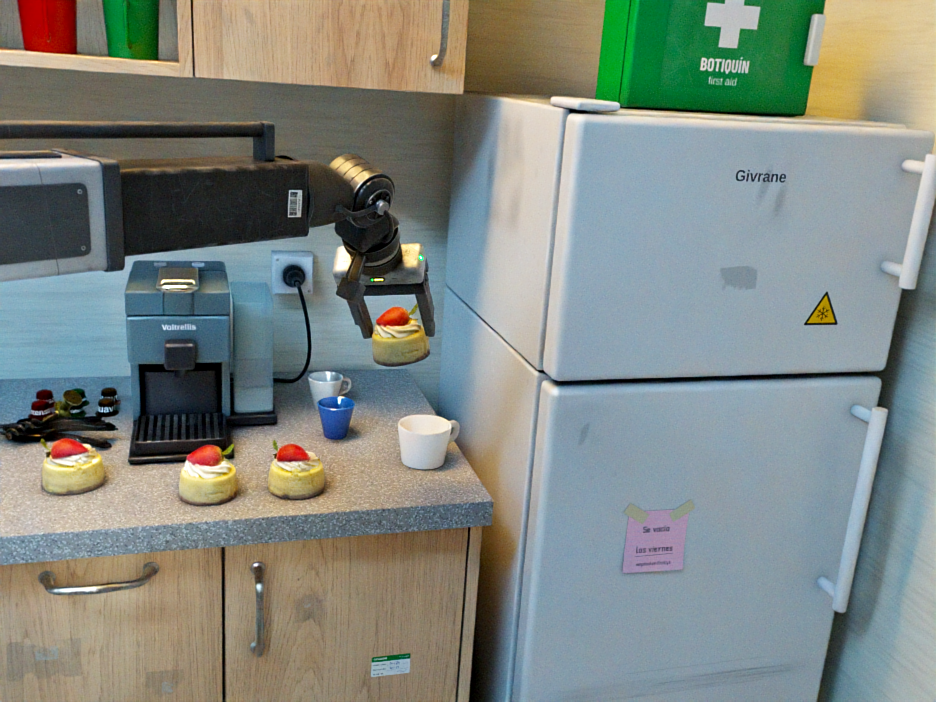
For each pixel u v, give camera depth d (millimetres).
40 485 1295
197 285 1370
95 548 1197
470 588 1421
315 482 1308
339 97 1708
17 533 1168
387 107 1736
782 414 1406
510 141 1431
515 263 1420
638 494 1379
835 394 1422
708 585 1469
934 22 1411
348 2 1350
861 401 1440
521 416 1409
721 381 1371
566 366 1281
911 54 1455
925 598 1450
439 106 1762
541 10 1760
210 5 1303
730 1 1326
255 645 1341
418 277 1139
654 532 1407
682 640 1489
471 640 1450
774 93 1389
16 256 741
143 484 1317
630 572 1413
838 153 1295
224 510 1258
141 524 1208
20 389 1637
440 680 1457
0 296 1655
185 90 1634
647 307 1287
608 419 1325
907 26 1462
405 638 1416
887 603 1529
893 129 1317
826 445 1448
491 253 1535
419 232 1827
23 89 1567
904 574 1491
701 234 1275
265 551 1307
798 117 1425
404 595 1392
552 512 1348
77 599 1253
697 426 1371
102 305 1706
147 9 1359
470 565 1408
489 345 1556
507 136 1444
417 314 1878
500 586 1527
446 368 1829
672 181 1239
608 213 1228
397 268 1133
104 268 802
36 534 1170
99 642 1281
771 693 1578
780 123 1269
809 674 1588
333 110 1712
